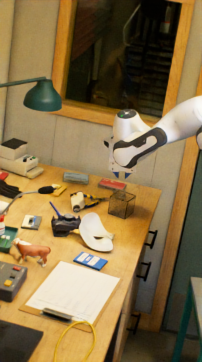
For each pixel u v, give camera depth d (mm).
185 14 2637
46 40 2806
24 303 1994
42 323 1923
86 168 2990
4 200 2599
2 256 2224
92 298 2068
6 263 2109
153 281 3137
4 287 1986
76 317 1966
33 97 2192
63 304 2017
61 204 2639
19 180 2786
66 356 1804
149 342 3151
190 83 2749
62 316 1926
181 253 3051
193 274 3079
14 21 2803
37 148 3002
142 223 2590
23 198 2639
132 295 2763
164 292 3133
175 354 2410
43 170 2914
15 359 1733
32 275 2145
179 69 2725
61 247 2334
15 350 1766
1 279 2023
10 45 2849
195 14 2641
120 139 2330
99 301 2059
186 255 3050
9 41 2824
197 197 2932
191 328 3190
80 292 2089
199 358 1988
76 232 2449
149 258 3095
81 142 2948
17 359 1734
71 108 2885
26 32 2811
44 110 2194
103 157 2953
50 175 2877
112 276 2202
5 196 2622
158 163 2910
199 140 1946
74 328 1923
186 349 3141
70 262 2252
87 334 1906
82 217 2564
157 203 2800
